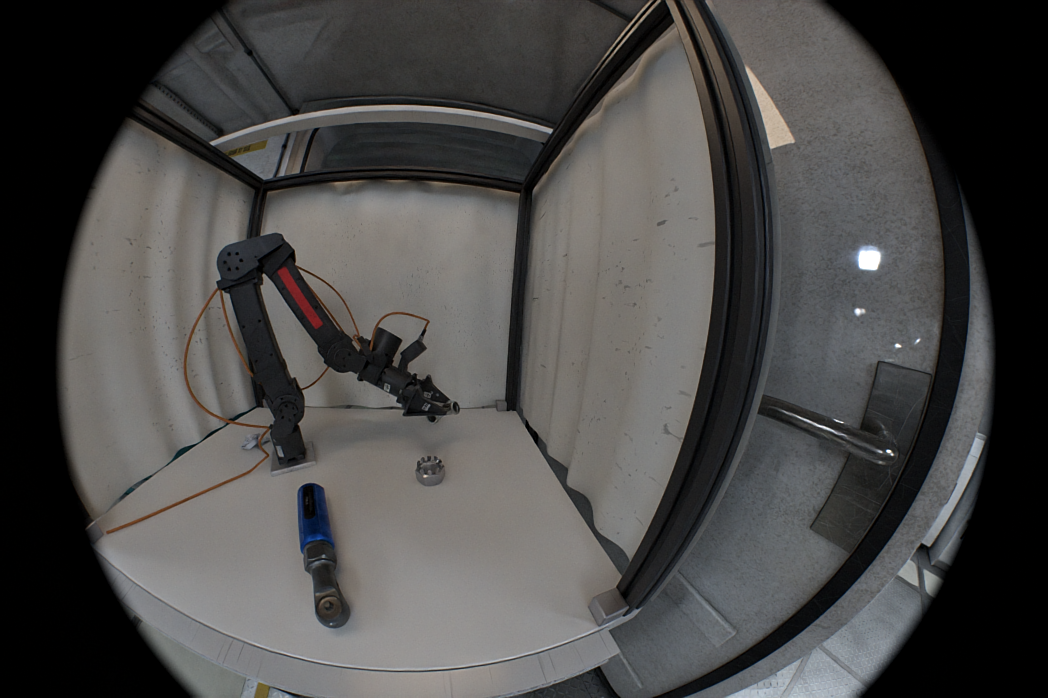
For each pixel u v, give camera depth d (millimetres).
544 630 146
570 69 411
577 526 288
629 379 260
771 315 108
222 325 323
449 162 982
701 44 57
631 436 240
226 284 177
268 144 376
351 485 302
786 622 87
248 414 398
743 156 74
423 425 546
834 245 108
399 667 90
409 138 748
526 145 792
